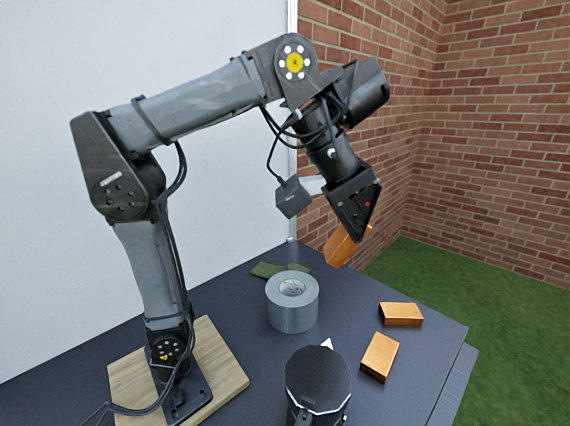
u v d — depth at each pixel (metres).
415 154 2.408
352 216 0.370
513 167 1.973
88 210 0.494
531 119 1.822
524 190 1.971
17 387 0.473
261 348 0.542
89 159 0.263
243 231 0.792
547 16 1.625
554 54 1.655
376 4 1.261
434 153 2.322
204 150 0.623
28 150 0.412
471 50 1.926
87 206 0.491
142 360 0.502
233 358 0.504
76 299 0.526
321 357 0.383
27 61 0.384
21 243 0.440
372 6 1.241
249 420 0.420
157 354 0.402
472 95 2.006
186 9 0.507
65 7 0.394
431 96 2.198
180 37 0.515
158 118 0.274
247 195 0.760
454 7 1.915
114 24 0.439
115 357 0.527
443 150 2.265
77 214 0.483
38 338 0.500
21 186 0.419
